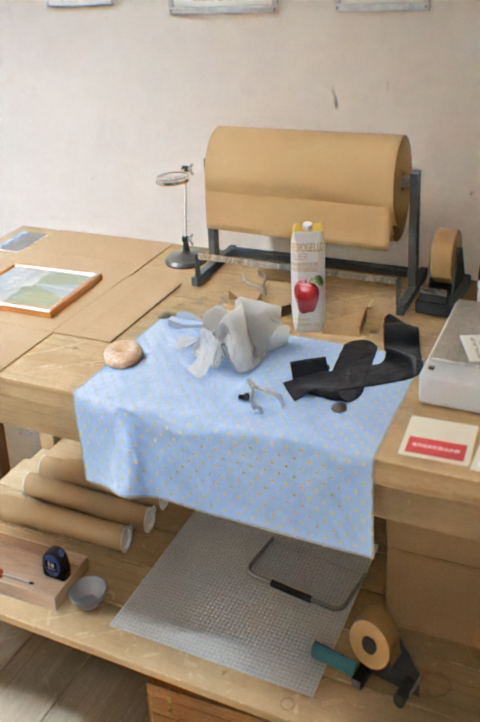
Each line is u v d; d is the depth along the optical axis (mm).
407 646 1968
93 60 2397
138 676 2388
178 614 2102
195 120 2312
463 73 1963
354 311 1981
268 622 2060
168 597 2156
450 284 2002
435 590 1948
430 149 2052
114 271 2286
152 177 2432
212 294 2120
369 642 1804
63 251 2448
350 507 1499
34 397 1776
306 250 1827
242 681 1908
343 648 1974
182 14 2231
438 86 1997
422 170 2077
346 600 2089
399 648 1823
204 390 1692
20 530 2432
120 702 2313
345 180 1936
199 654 1985
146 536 2374
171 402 1657
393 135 1937
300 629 2034
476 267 2093
